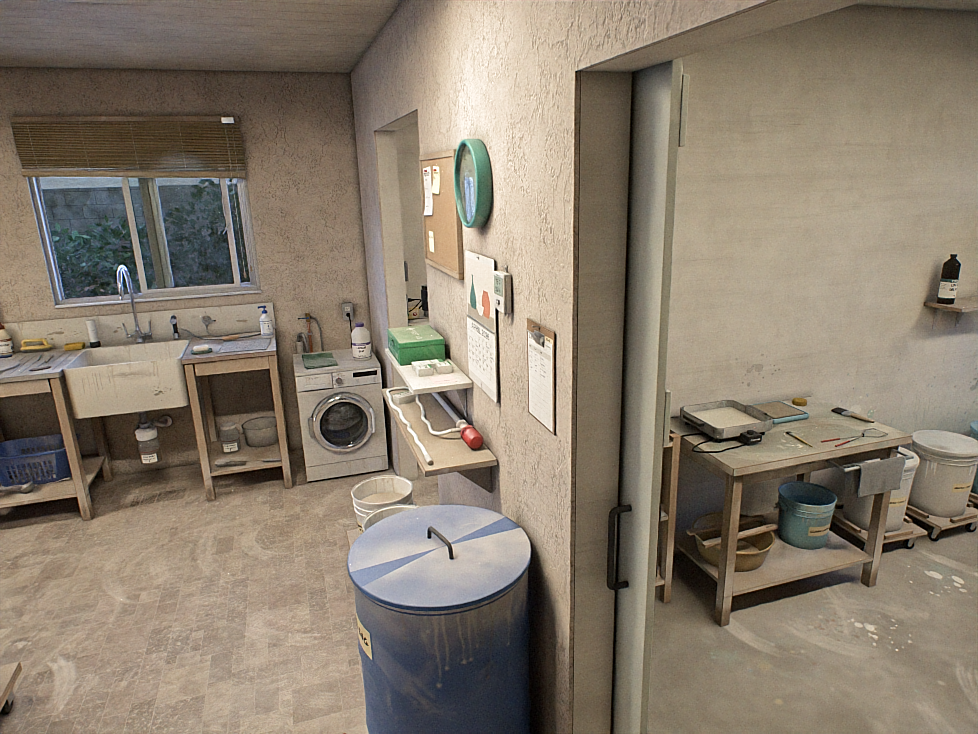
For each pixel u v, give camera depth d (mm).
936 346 3424
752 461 2534
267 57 3525
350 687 2462
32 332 3944
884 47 2836
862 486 2624
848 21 2748
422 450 2005
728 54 2619
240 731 2279
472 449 2027
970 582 2973
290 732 2269
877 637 2642
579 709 1632
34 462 3981
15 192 3743
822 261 3043
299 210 4241
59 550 3451
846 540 3334
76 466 3655
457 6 1832
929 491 3304
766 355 3089
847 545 3005
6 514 3851
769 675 2462
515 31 1448
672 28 905
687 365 2963
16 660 2654
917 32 2868
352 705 2378
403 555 1657
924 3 2755
